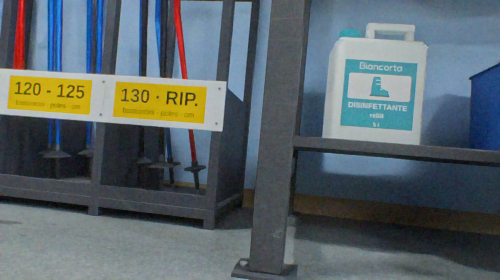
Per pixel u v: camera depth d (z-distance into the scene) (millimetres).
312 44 1025
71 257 475
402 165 980
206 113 707
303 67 949
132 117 730
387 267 556
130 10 1113
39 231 588
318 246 650
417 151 584
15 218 662
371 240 739
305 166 1020
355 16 1008
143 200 726
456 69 964
